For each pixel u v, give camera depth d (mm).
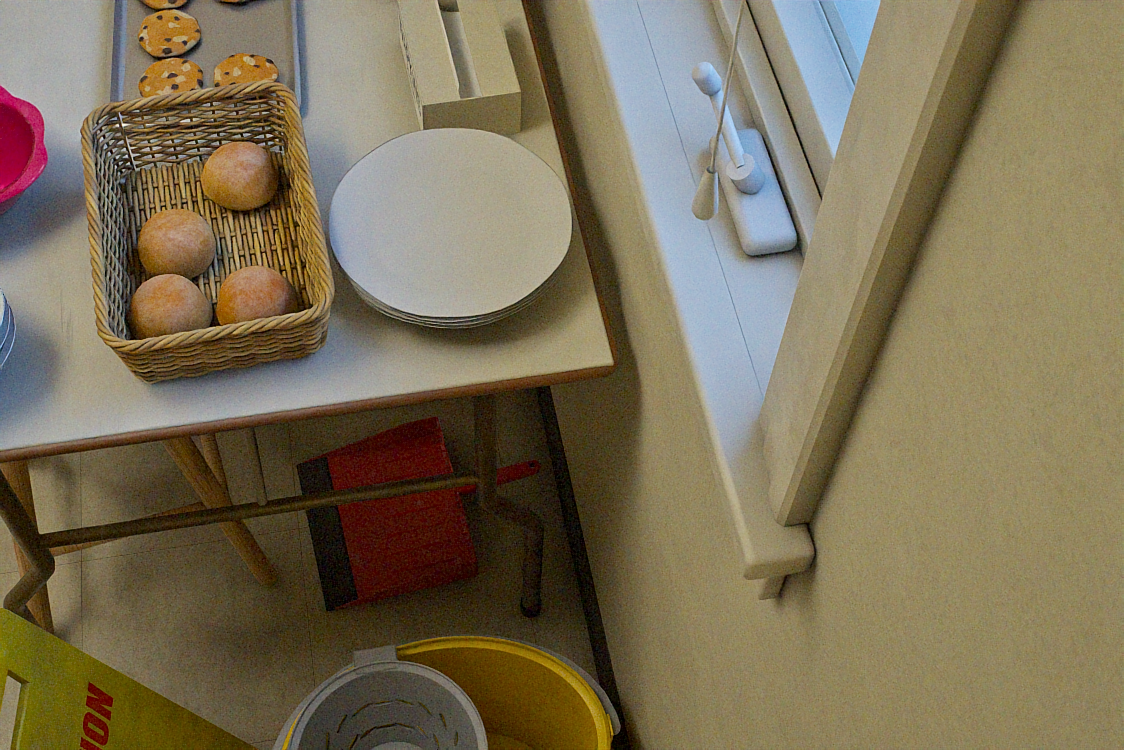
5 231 1371
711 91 1014
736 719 1153
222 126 1456
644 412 1362
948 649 679
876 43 631
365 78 1502
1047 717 582
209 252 1330
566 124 1582
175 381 1284
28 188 1401
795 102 1028
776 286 975
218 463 1896
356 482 2067
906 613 729
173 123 1385
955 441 636
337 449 2080
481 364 1306
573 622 1963
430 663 1693
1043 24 507
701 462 1149
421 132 1388
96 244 1260
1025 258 545
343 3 1564
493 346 1318
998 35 537
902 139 595
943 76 553
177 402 1271
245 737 1856
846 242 691
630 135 1048
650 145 1043
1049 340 536
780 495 855
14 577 1969
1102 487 511
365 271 1297
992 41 539
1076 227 504
